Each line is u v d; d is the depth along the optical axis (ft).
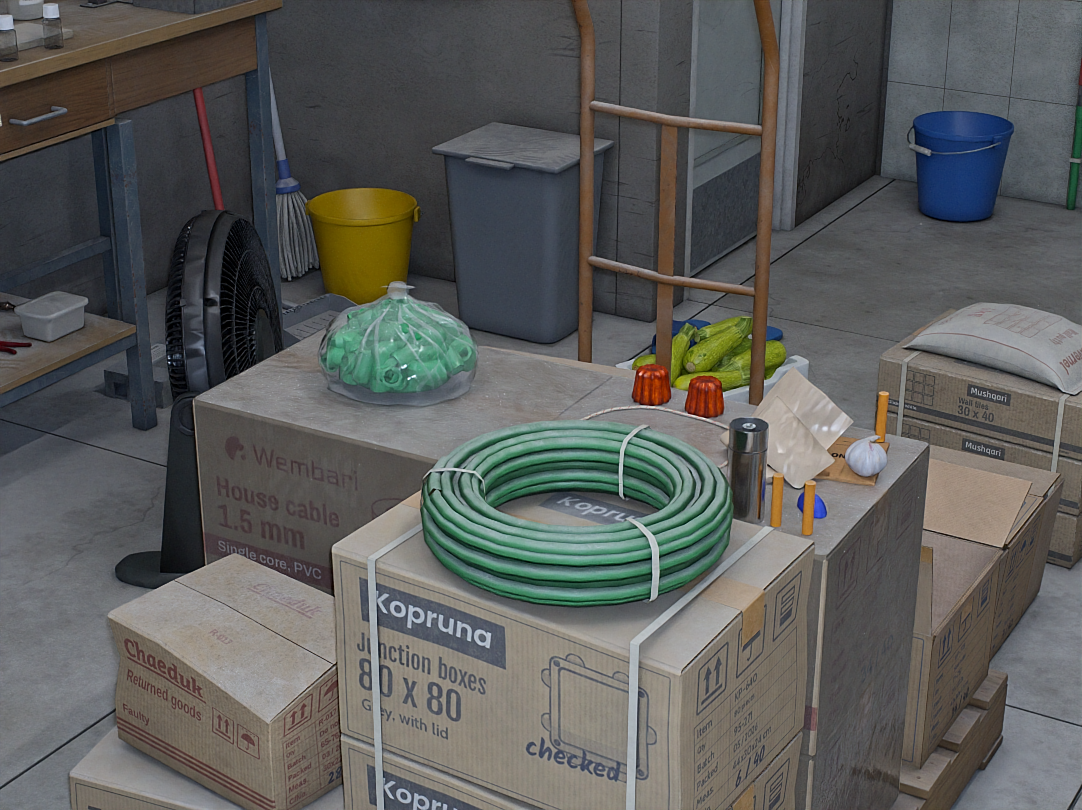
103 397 14.072
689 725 6.296
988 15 18.192
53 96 12.045
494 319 15.201
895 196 18.713
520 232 14.735
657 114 10.466
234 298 11.322
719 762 6.540
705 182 16.312
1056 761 9.748
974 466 11.089
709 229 16.575
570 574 6.294
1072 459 11.406
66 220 15.046
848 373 14.528
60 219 14.986
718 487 6.698
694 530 6.436
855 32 18.103
